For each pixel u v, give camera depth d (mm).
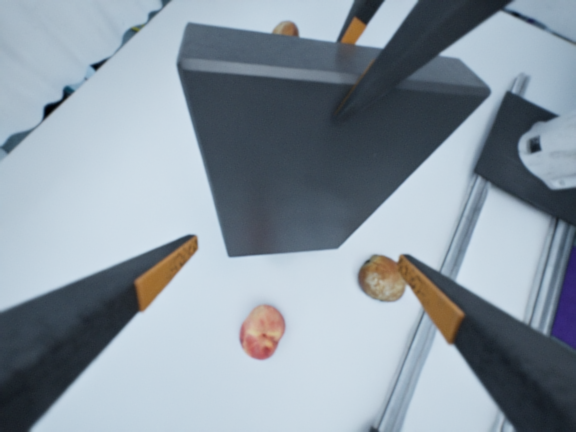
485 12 76
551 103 641
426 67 146
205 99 122
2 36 449
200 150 156
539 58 683
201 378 432
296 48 130
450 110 153
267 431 416
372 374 448
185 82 113
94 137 548
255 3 684
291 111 136
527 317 481
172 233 499
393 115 150
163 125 565
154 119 568
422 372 453
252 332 389
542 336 52
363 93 117
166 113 574
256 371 439
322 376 443
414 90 135
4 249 474
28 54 492
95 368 428
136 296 62
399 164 199
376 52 146
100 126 556
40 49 492
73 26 521
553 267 489
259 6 682
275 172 185
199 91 118
